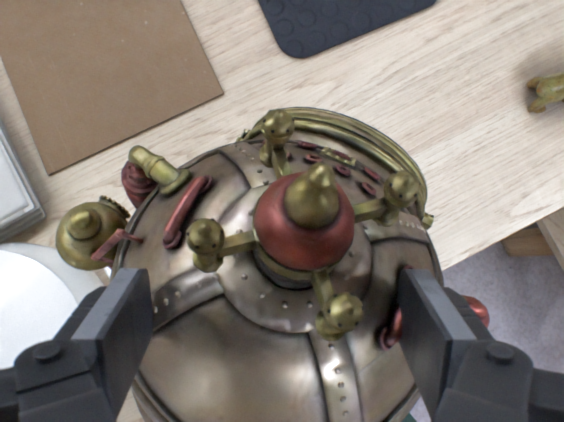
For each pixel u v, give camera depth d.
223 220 0.137
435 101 0.560
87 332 0.100
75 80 0.572
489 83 0.560
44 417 0.068
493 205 0.545
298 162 0.152
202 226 0.100
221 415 0.135
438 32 0.569
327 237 0.105
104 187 0.560
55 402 0.072
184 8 0.581
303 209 0.099
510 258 1.323
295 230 0.103
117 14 0.579
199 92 0.566
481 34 0.567
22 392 0.080
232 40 0.575
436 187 0.549
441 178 0.550
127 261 0.157
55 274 0.427
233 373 0.128
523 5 0.569
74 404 0.071
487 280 1.318
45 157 0.562
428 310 0.109
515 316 1.305
